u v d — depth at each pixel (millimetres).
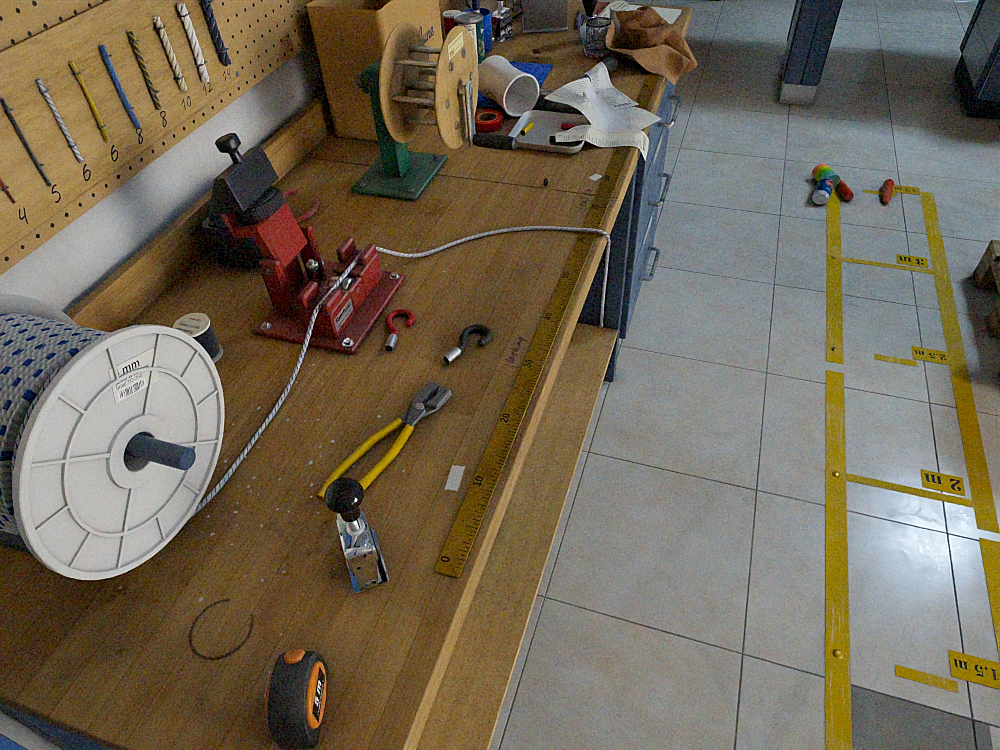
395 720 615
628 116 1418
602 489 1830
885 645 1509
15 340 612
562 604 1610
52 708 636
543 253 1102
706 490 1813
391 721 615
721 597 1604
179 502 719
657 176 1985
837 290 2358
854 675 1467
